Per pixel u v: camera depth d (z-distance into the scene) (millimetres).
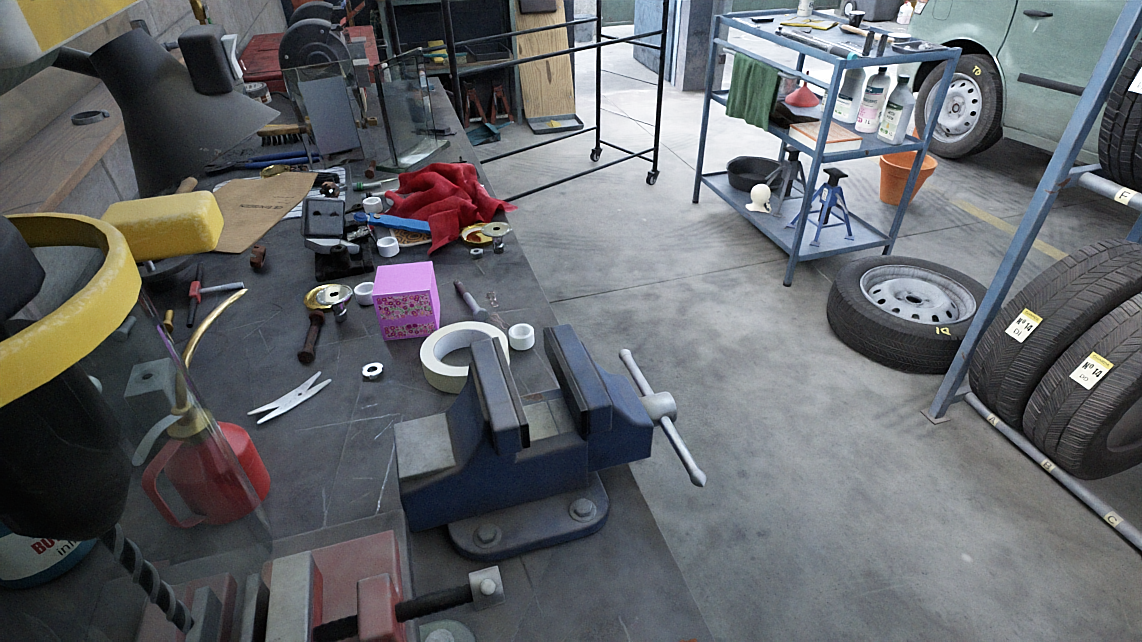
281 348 819
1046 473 1706
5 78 129
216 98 371
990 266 2608
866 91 2329
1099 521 1575
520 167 3603
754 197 2727
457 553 564
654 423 612
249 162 1340
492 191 1218
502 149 3850
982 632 1351
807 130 2306
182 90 362
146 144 359
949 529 1567
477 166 1327
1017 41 2994
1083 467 1497
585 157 3712
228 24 2224
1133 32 1189
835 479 1706
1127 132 1213
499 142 3954
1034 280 1534
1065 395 1423
